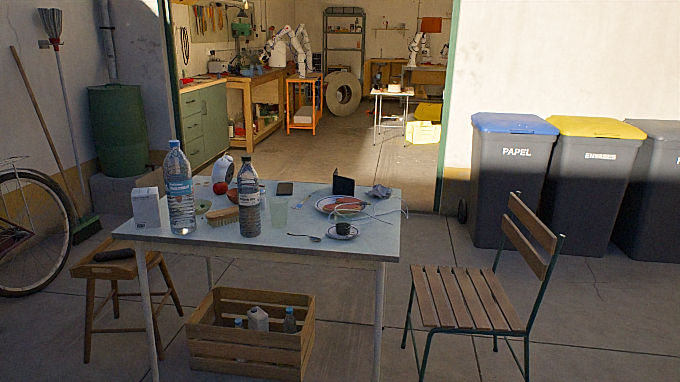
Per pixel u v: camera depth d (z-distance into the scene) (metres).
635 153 2.740
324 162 5.048
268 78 5.838
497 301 1.720
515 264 2.893
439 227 3.421
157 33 3.472
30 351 2.026
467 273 1.952
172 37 3.557
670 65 3.060
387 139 6.204
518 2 3.059
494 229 3.037
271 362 1.944
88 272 1.798
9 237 2.349
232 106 6.356
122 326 2.209
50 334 2.140
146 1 3.402
